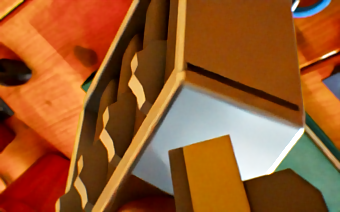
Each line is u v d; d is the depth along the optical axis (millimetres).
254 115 96
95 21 626
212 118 96
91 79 646
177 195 77
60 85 709
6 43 707
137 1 139
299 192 79
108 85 148
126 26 143
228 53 101
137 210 105
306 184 80
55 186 761
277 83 101
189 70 95
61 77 700
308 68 549
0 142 793
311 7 504
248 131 97
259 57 103
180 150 84
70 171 143
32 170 775
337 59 529
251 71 100
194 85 94
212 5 107
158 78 111
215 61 98
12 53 713
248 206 73
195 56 97
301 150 576
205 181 78
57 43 670
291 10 115
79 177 123
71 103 719
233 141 99
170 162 82
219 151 81
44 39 675
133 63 113
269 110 96
